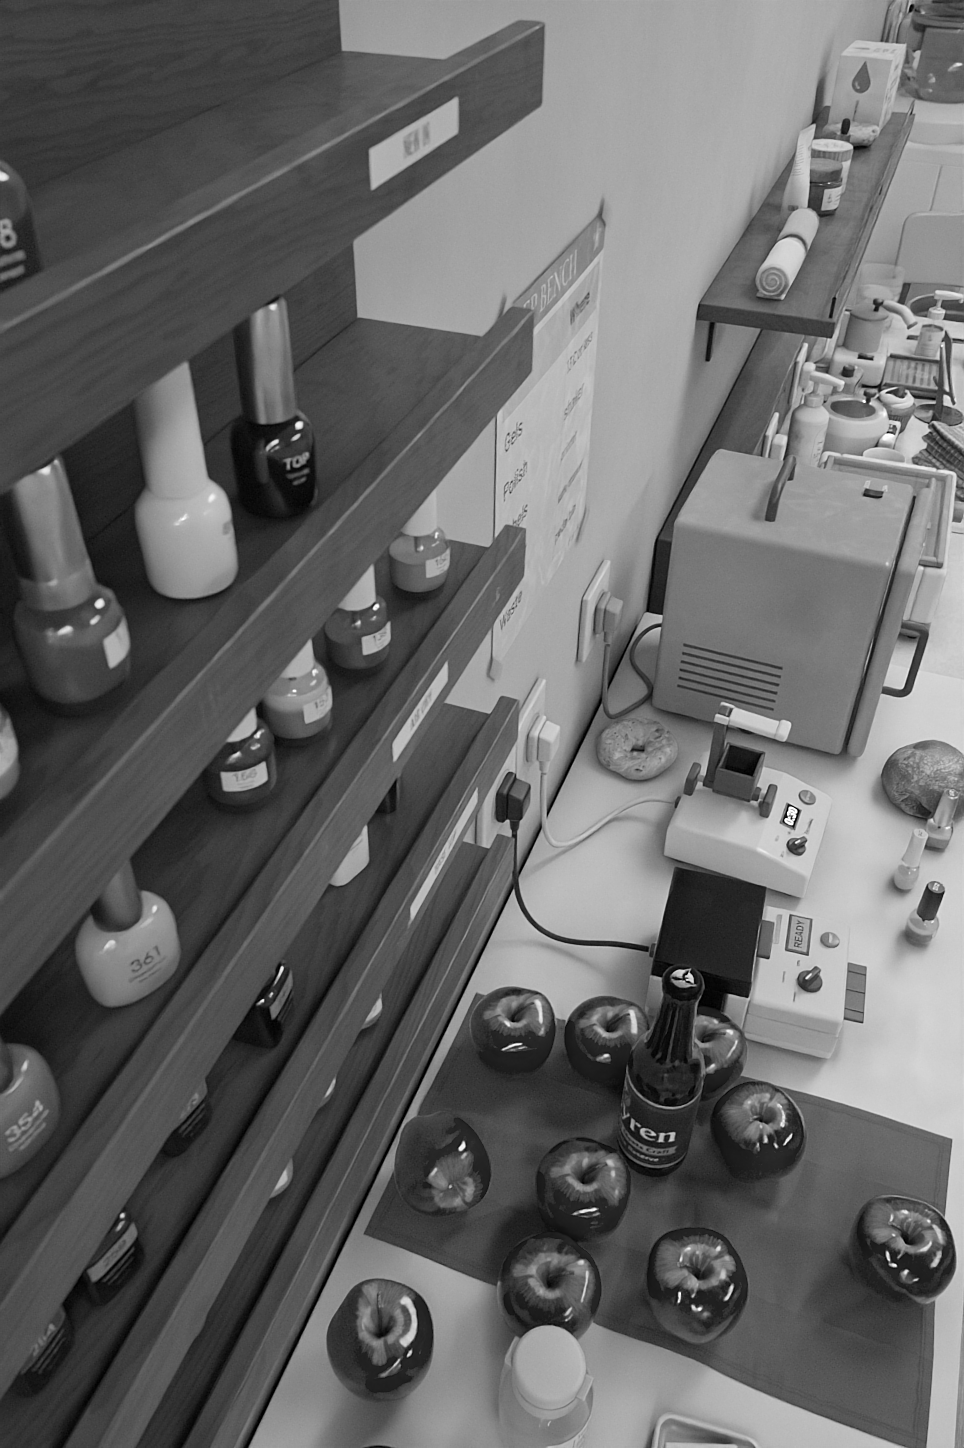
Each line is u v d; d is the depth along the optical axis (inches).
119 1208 13.85
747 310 57.77
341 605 20.11
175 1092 14.53
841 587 48.87
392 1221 37.44
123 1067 14.09
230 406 18.60
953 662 62.72
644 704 57.41
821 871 49.06
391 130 13.92
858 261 63.11
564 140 32.69
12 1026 15.25
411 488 17.22
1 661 13.92
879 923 46.93
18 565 12.15
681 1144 37.54
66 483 11.89
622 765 52.95
